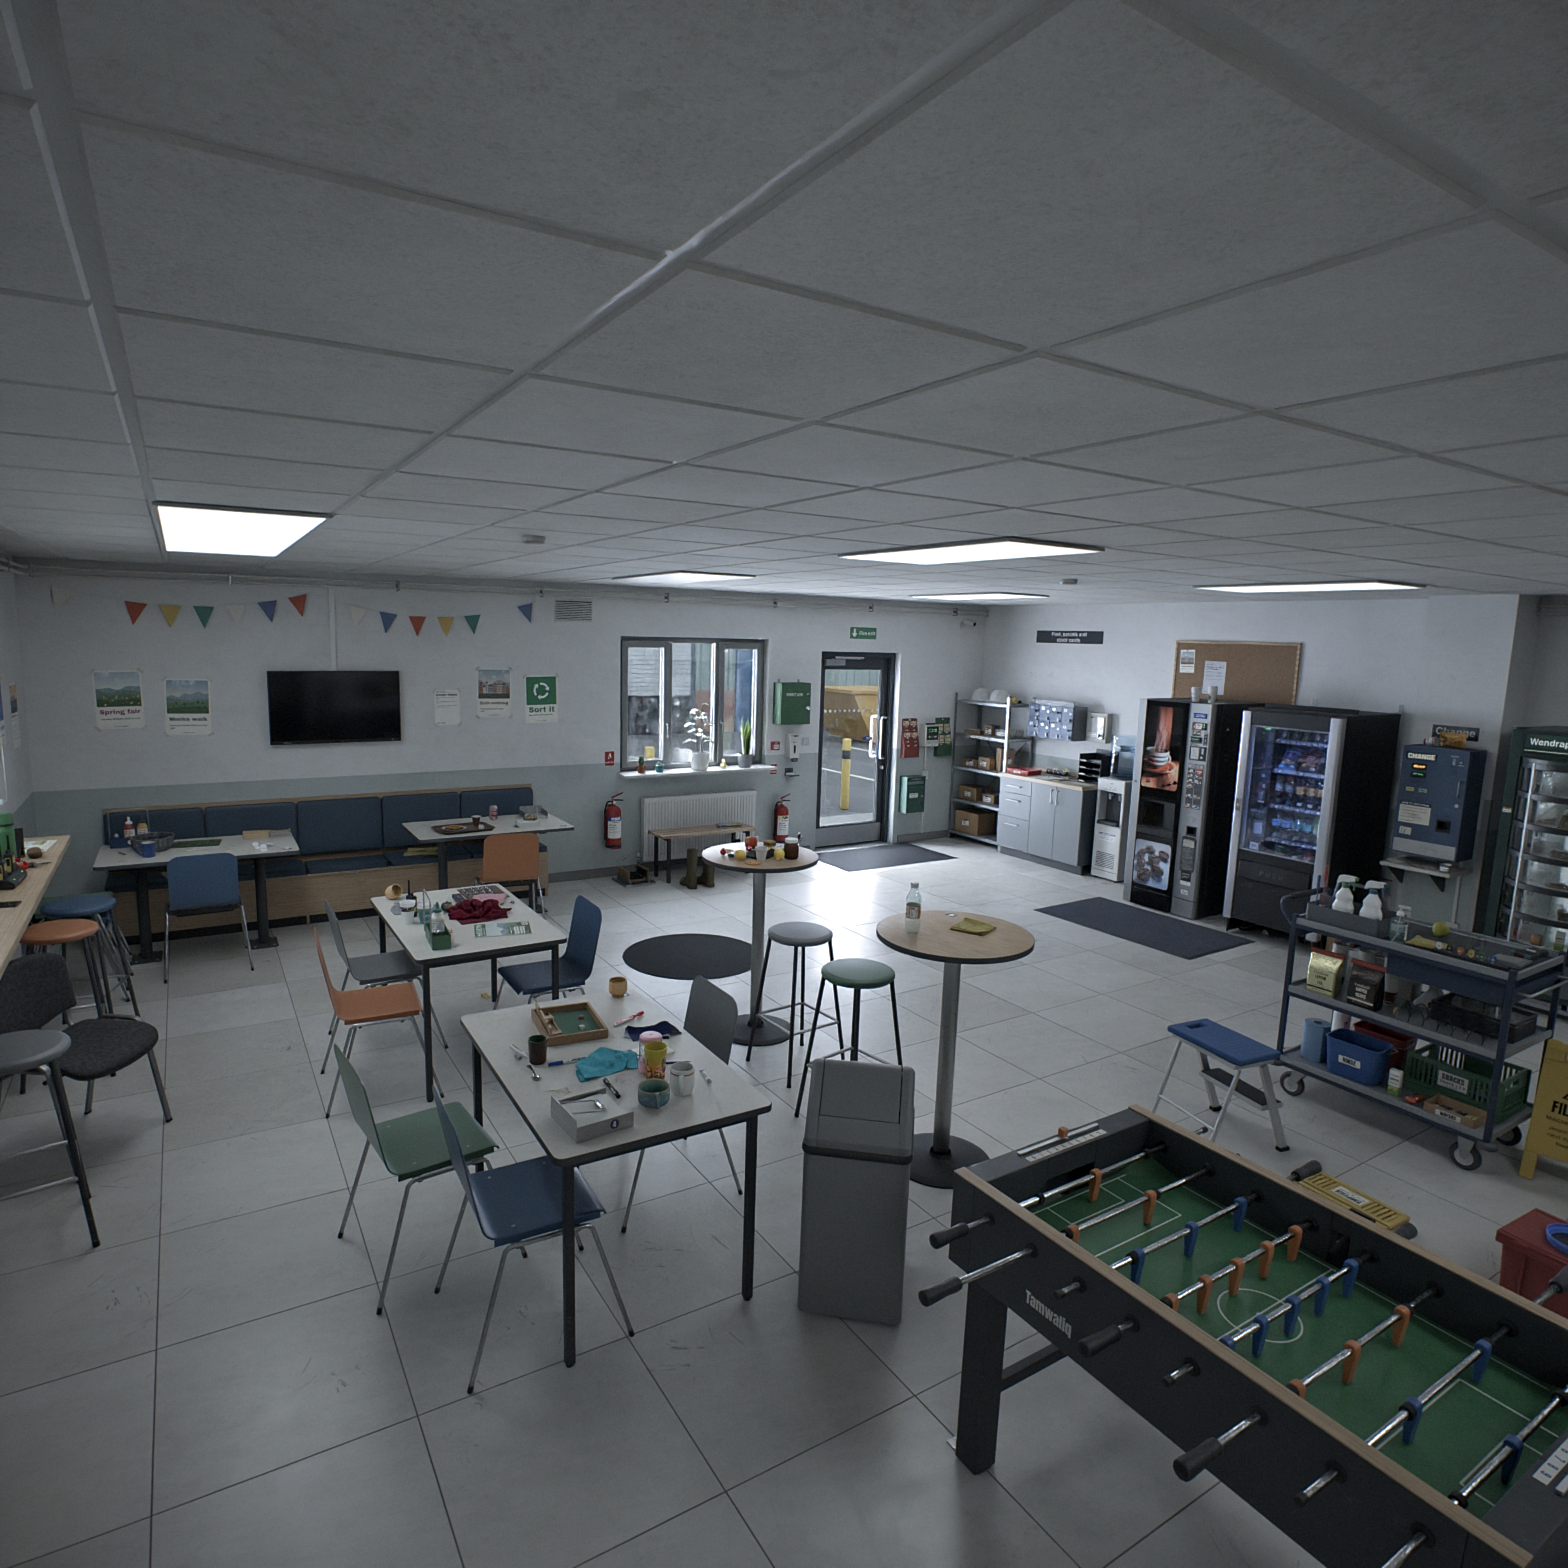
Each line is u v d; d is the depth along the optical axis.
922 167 0.868
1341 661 7.579
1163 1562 2.328
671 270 1.150
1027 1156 2.610
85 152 0.873
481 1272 3.354
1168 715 8.002
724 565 5.904
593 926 5.093
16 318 1.359
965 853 10.304
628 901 8.131
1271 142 0.803
